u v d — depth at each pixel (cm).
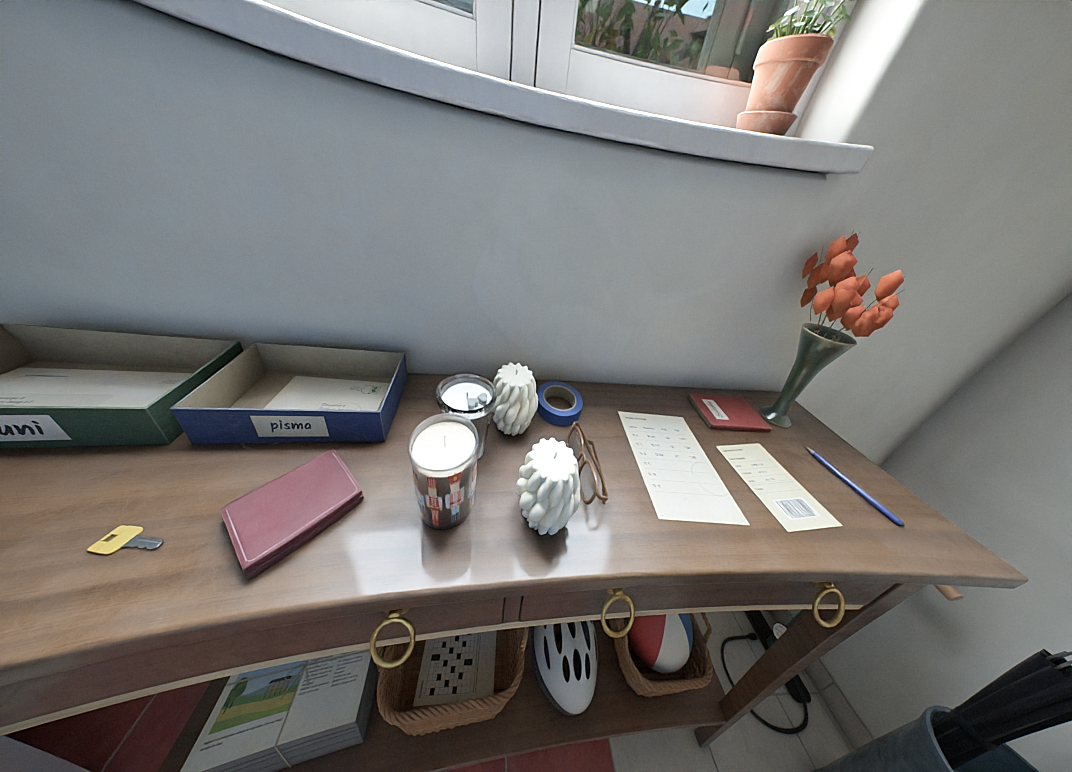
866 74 50.8
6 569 32.1
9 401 44.5
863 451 93.8
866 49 51.2
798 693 111.5
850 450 63.3
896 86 50.4
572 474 36.1
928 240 63.5
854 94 51.9
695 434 59.7
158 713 90.9
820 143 49.5
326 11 45.5
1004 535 79.6
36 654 28.2
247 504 35.9
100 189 44.0
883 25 49.7
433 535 37.6
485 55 49.0
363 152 44.3
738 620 125.8
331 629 38.9
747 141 47.6
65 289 48.9
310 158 44.1
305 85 40.8
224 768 65.7
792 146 48.9
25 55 38.8
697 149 47.1
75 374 48.9
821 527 47.7
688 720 85.8
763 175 53.1
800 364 61.4
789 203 56.0
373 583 33.1
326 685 72.4
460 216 49.5
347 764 72.7
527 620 45.6
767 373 74.6
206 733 67.0
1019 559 78.2
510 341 61.3
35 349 49.7
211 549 34.0
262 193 45.4
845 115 52.8
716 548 42.1
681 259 58.0
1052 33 51.0
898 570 44.8
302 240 48.6
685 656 82.6
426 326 57.5
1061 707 64.0
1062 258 69.6
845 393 81.2
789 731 104.2
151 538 34.2
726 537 43.6
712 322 65.6
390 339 57.8
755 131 50.6
